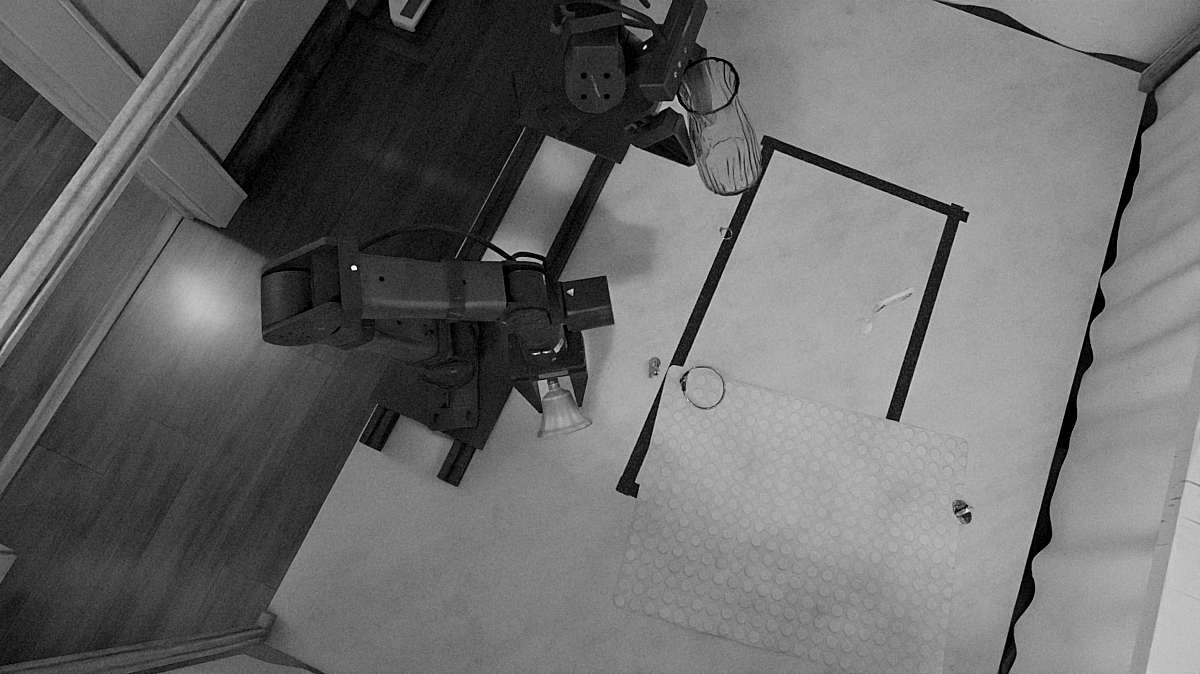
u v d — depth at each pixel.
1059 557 1.072
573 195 1.303
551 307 0.939
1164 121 1.293
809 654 1.088
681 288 1.255
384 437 1.166
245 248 2.071
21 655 1.765
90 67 1.492
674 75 0.780
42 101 2.200
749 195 1.306
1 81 2.218
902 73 1.382
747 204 1.301
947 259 1.275
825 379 1.212
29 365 1.969
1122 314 1.165
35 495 1.872
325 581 1.115
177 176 1.835
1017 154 1.335
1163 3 1.270
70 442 1.911
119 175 0.509
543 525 1.141
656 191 1.307
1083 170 1.327
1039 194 1.312
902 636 1.096
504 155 2.162
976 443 1.184
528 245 1.275
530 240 1.278
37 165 2.139
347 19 2.244
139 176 1.867
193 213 2.054
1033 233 1.290
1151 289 1.116
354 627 1.097
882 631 1.098
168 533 1.849
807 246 1.280
